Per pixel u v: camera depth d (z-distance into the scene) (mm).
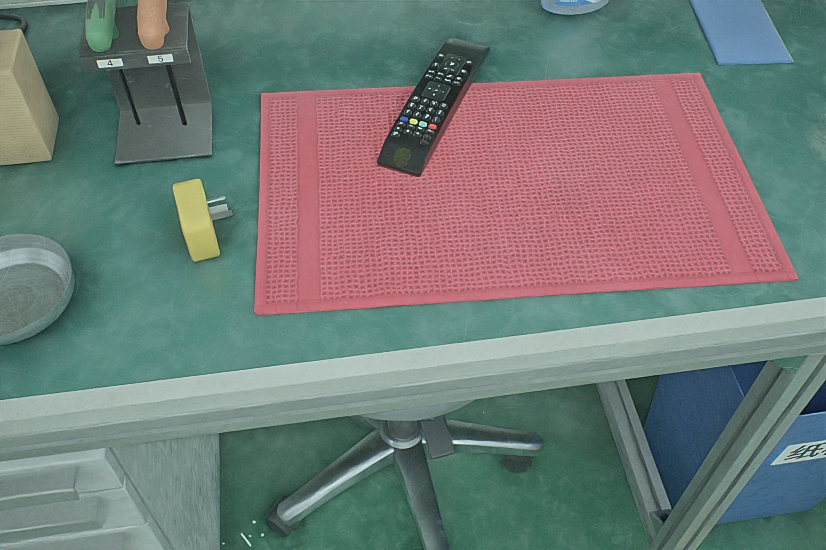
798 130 879
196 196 737
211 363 691
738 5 1020
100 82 920
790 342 751
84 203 804
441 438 1072
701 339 725
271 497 1454
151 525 964
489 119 882
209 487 1362
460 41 946
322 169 833
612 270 753
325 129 870
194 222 721
